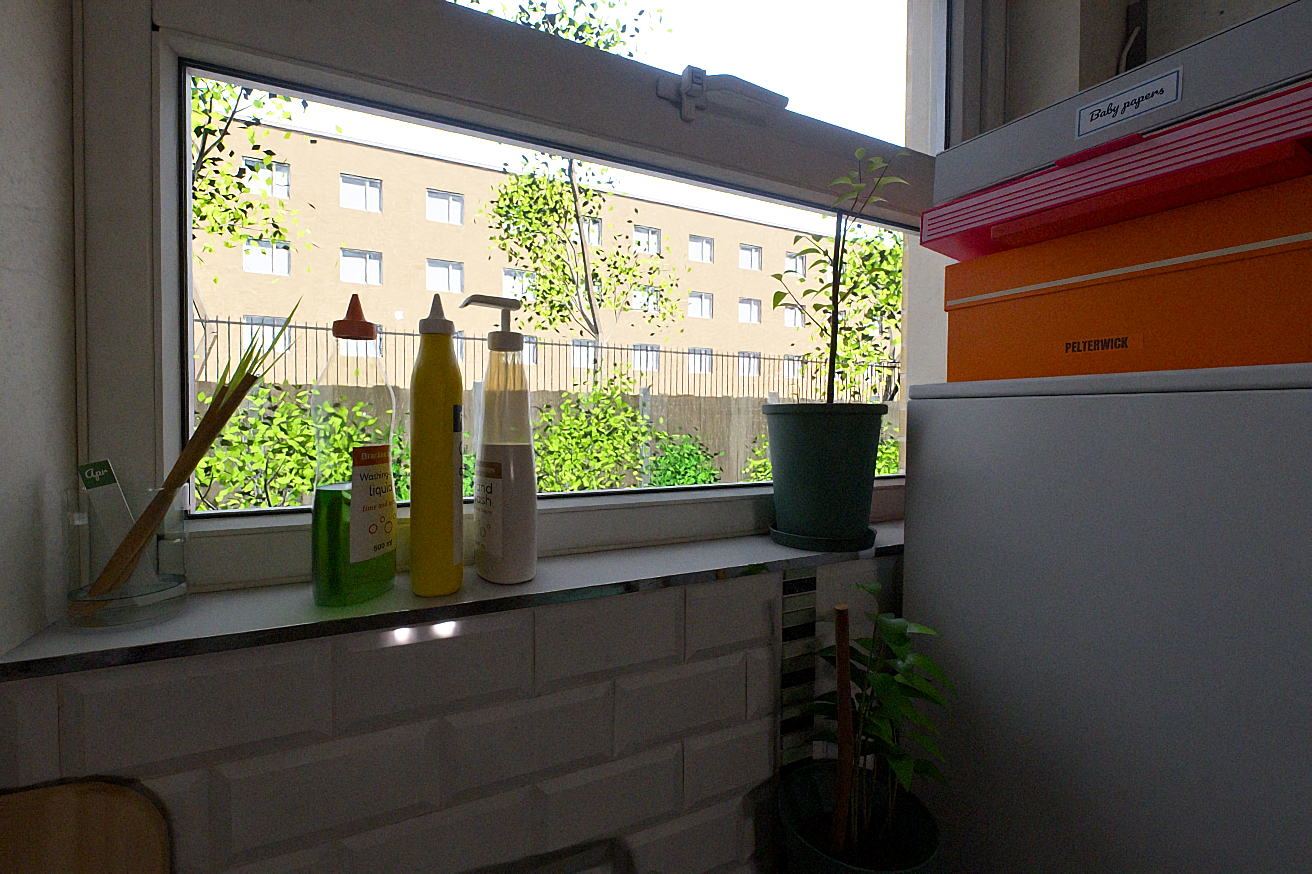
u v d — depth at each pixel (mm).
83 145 430
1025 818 511
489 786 470
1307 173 387
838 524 636
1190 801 406
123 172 443
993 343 587
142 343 451
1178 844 412
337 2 516
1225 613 389
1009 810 524
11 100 354
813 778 609
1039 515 500
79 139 427
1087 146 501
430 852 450
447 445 463
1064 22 859
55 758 350
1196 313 444
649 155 656
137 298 449
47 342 394
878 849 546
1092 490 462
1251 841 377
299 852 411
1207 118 418
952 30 918
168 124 462
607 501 644
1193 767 404
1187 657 407
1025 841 511
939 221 600
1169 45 841
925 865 482
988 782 542
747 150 709
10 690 340
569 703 499
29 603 372
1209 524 397
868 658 572
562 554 610
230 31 471
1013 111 930
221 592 471
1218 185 410
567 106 603
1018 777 516
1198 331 443
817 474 633
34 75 378
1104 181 473
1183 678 410
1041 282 543
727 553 624
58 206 408
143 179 449
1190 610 406
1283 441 363
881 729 531
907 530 625
